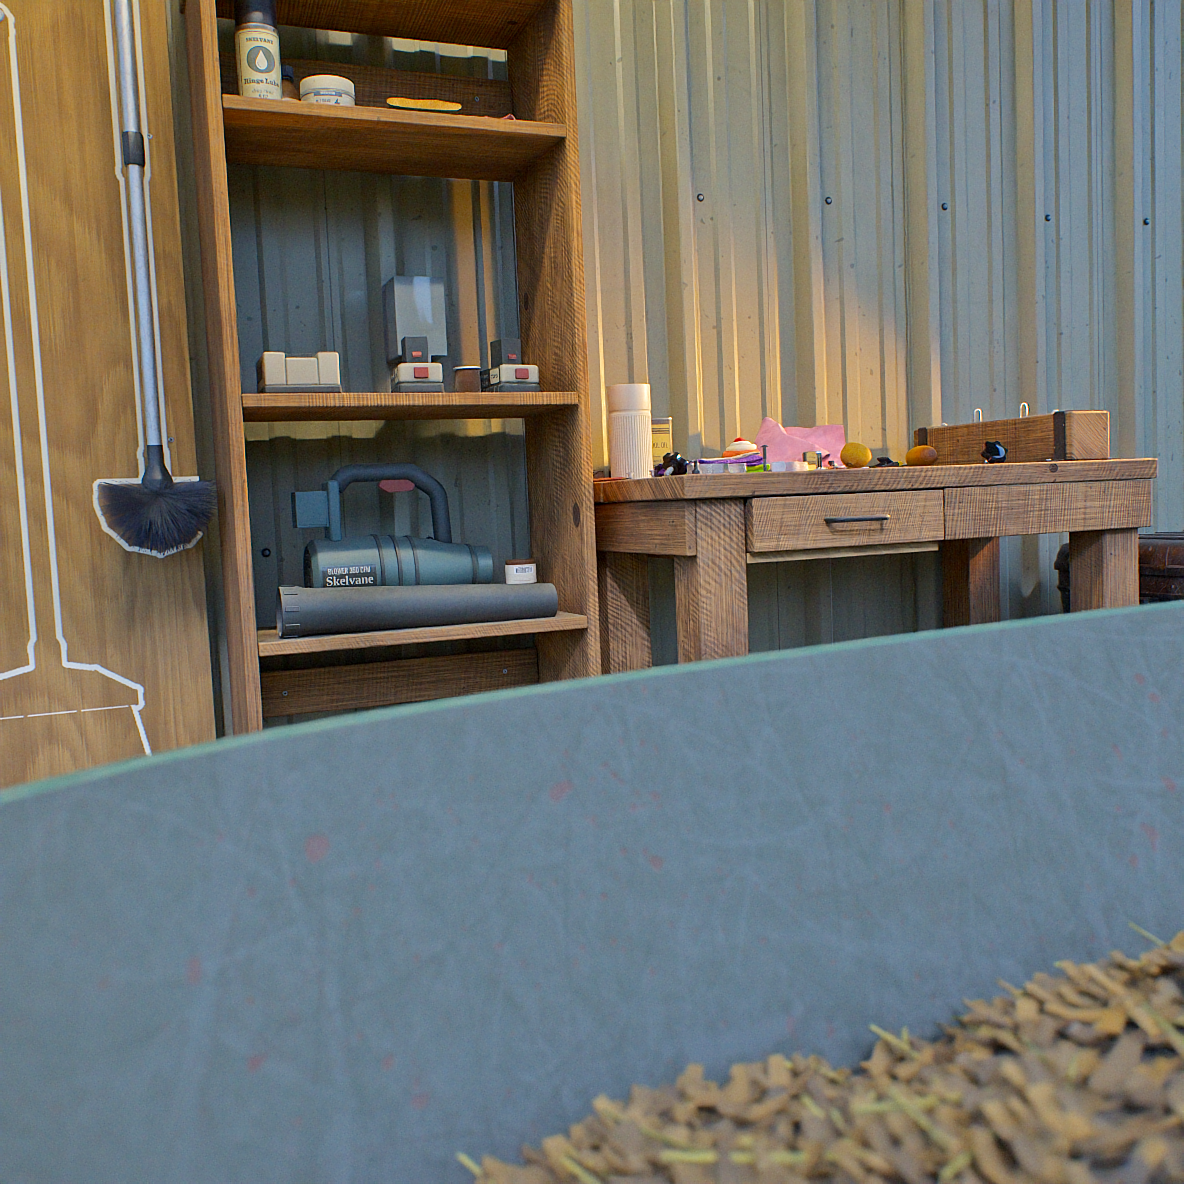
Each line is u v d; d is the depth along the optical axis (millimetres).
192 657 2006
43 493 1903
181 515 1884
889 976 514
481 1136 421
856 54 2511
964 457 2390
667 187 2345
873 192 2547
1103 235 2804
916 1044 459
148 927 389
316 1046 405
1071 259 2770
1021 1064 341
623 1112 399
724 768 533
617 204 2319
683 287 2348
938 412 2607
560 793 499
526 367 1986
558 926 472
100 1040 358
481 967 451
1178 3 2854
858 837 540
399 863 454
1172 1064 355
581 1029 457
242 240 2051
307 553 1985
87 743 1950
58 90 1880
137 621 1969
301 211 2087
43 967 357
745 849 518
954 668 599
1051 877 562
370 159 2012
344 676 2107
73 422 1915
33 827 380
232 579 1867
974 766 576
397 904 446
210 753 435
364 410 1905
